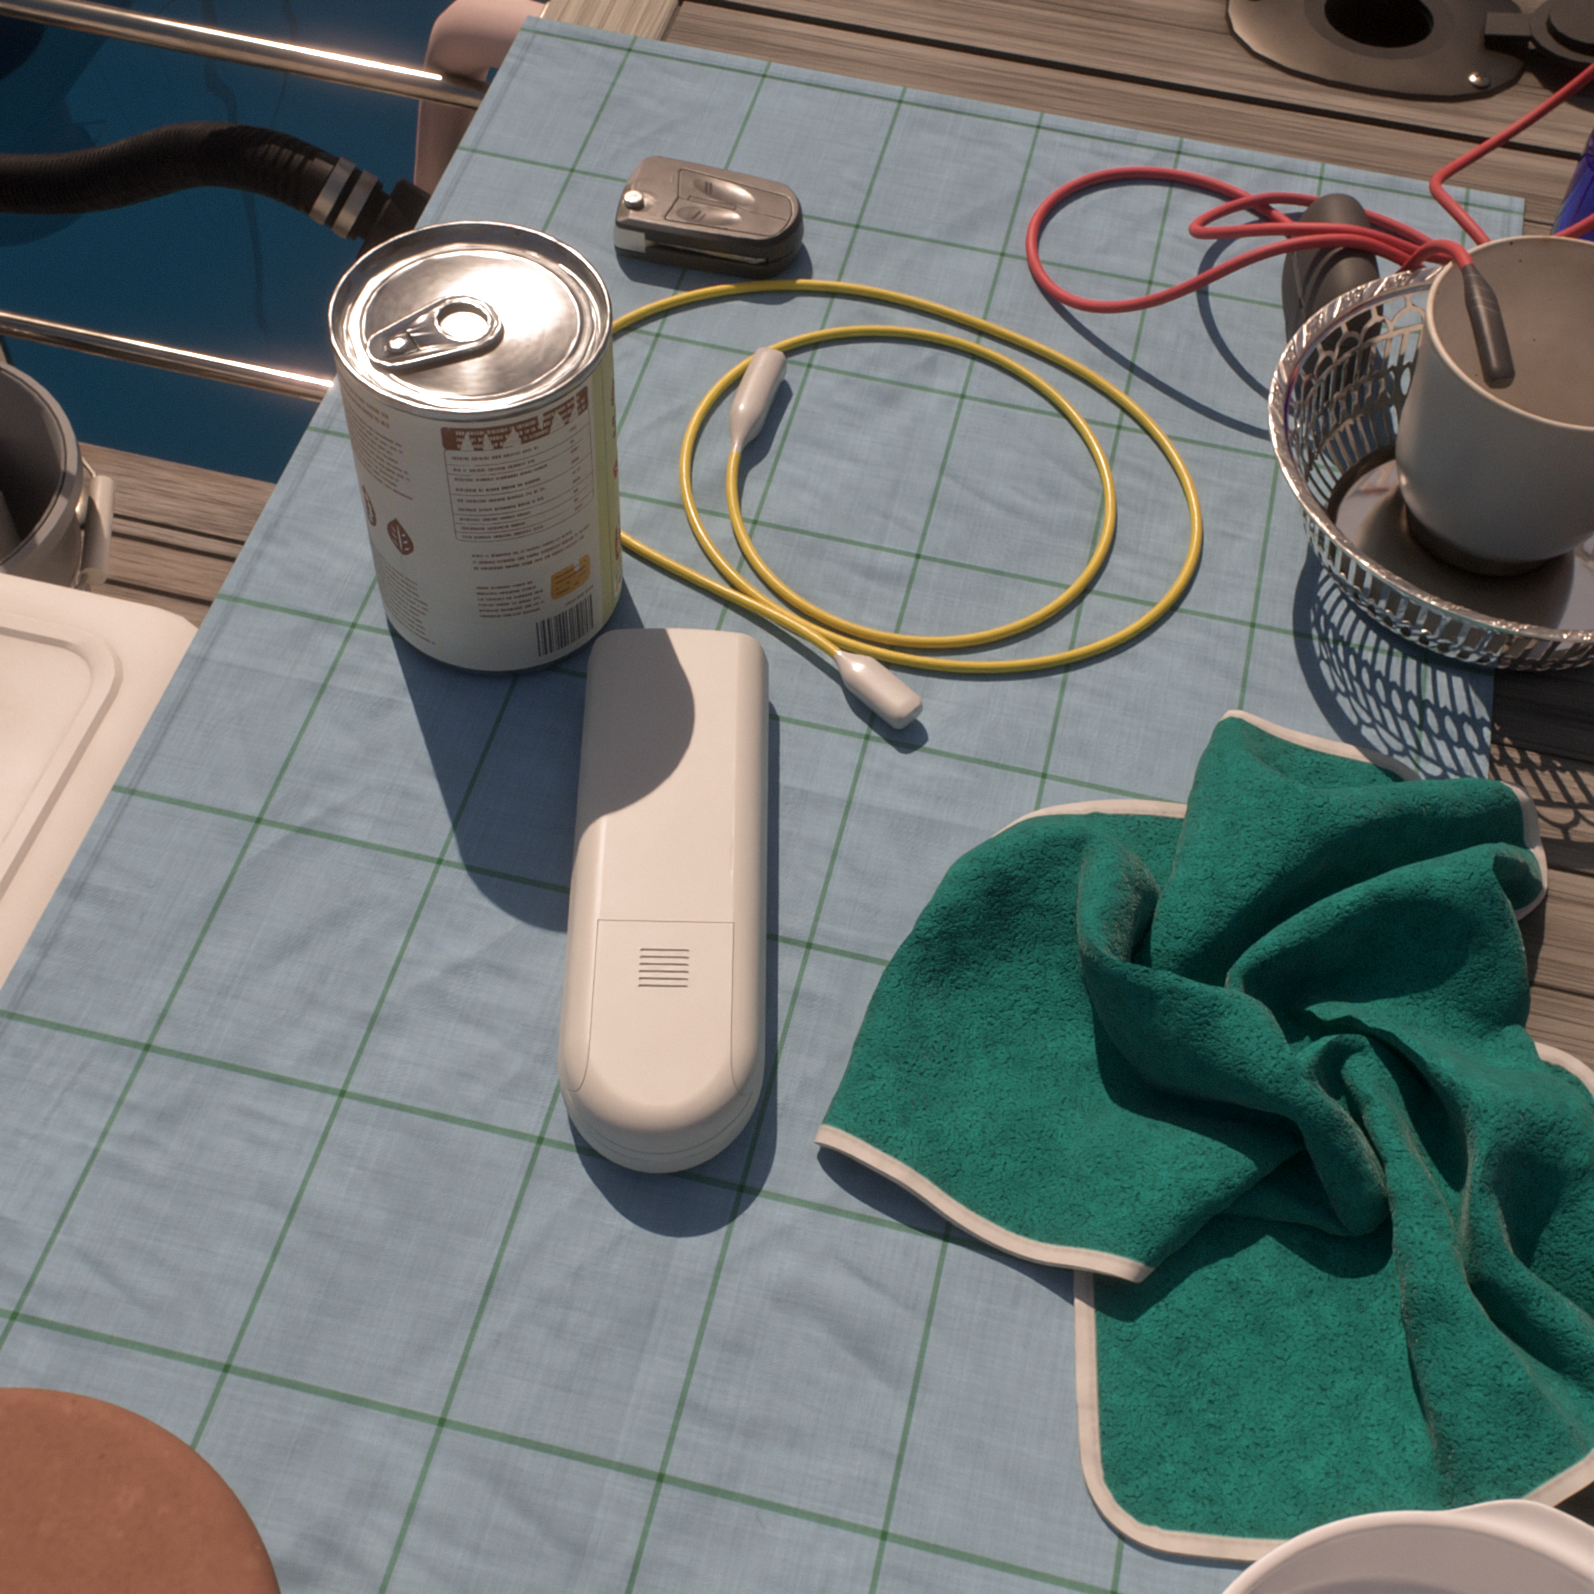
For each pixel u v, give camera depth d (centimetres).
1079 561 66.6
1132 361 72.2
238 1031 55.4
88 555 146.5
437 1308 51.2
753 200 73.5
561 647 62.2
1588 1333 50.1
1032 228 75.4
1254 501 68.5
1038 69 81.9
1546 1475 48.1
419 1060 55.1
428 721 61.7
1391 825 58.1
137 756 60.4
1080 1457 49.6
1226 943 56.8
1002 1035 56.1
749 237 72.4
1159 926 56.7
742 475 68.2
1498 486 62.8
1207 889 56.8
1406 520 68.2
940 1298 51.9
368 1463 48.9
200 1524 33.5
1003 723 62.7
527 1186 53.2
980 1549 48.4
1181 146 79.2
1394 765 62.1
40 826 98.2
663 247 73.7
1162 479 68.9
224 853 58.6
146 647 105.2
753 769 58.2
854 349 71.9
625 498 67.3
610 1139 52.2
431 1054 55.2
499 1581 47.5
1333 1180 51.9
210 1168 53.1
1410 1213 51.4
